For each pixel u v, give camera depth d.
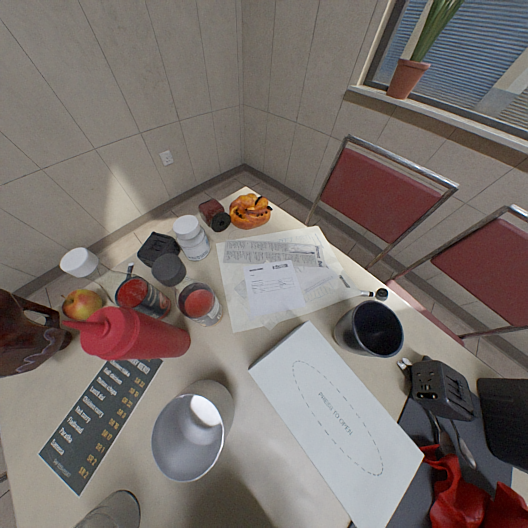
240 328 0.292
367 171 0.496
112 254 1.232
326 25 0.668
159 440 0.150
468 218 0.742
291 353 0.217
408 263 1.135
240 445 0.214
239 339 0.290
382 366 0.271
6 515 0.536
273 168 1.531
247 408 0.238
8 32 0.456
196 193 1.590
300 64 0.842
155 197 1.306
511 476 0.190
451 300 1.038
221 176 1.668
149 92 0.837
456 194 0.726
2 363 0.168
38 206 0.802
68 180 0.833
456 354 0.281
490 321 0.916
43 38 0.509
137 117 0.877
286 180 1.518
